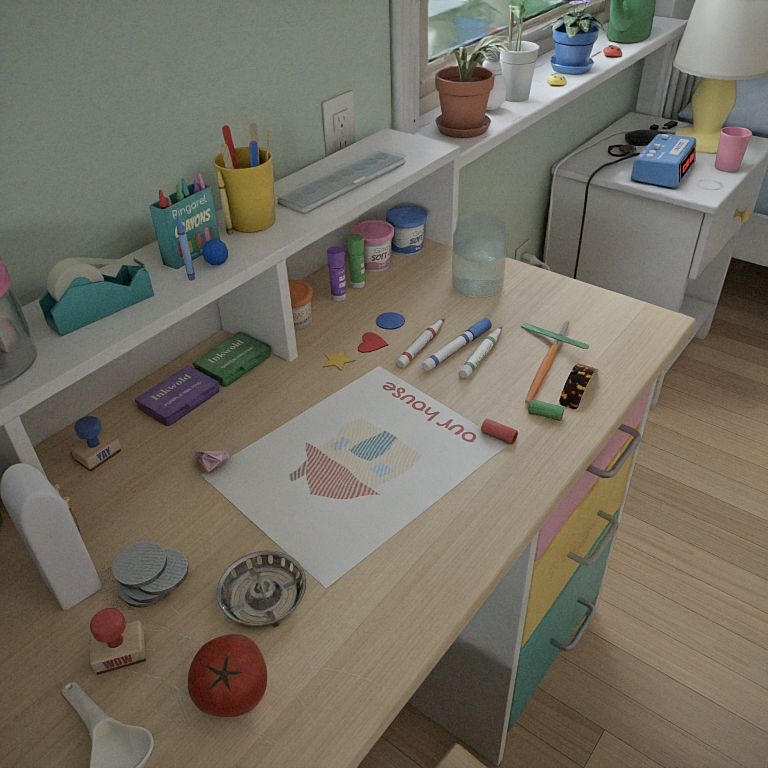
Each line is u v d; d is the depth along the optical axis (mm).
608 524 1268
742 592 1530
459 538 753
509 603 993
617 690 1374
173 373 981
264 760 586
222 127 899
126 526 778
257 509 790
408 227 1166
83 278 754
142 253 895
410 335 1033
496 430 856
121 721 614
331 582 715
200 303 821
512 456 842
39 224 815
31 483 626
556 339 997
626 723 1325
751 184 1814
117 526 778
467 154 1231
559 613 1203
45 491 623
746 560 1592
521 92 1397
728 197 1631
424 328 1046
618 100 2007
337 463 840
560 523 977
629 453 988
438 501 792
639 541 1640
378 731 609
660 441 1885
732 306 2353
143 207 915
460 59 1208
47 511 632
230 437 880
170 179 932
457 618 681
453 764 871
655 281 1771
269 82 1002
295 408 918
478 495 797
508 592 981
